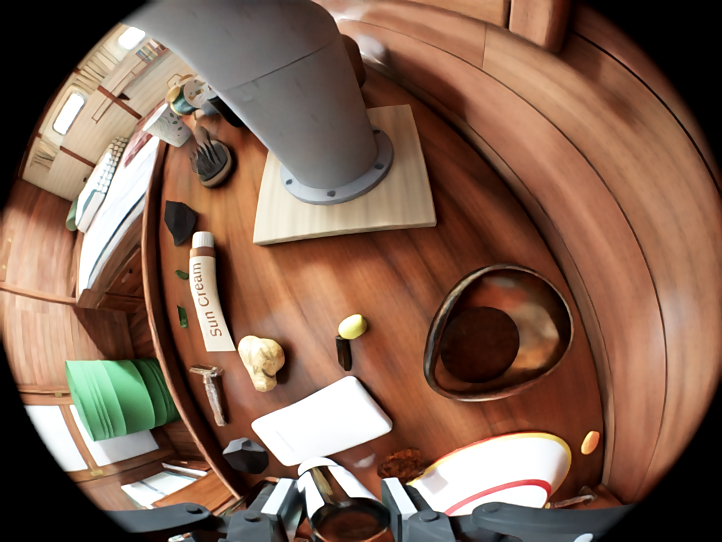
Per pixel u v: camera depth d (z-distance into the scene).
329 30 0.073
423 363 0.184
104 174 0.769
